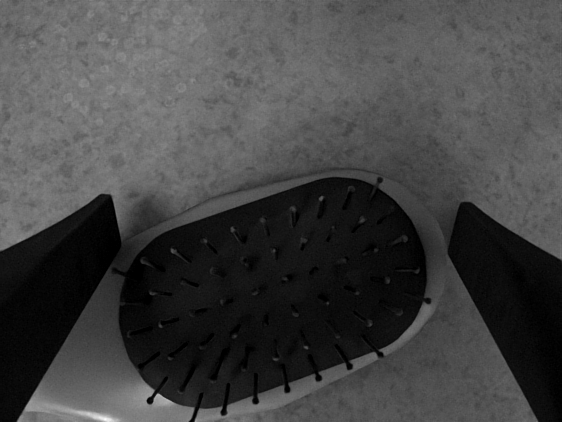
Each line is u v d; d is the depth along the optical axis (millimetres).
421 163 144
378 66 149
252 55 149
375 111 147
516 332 84
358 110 147
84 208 107
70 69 148
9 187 142
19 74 147
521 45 151
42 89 147
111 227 117
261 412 132
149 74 148
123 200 141
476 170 144
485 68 150
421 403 133
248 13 152
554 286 77
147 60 149
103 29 150
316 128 146
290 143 145
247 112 146
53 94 146
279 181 143
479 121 147
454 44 151
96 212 107
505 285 89
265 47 150
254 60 149
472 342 136
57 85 147
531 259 86
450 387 134
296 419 132
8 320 72
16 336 75
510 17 153
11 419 73
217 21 151
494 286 94
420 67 149
